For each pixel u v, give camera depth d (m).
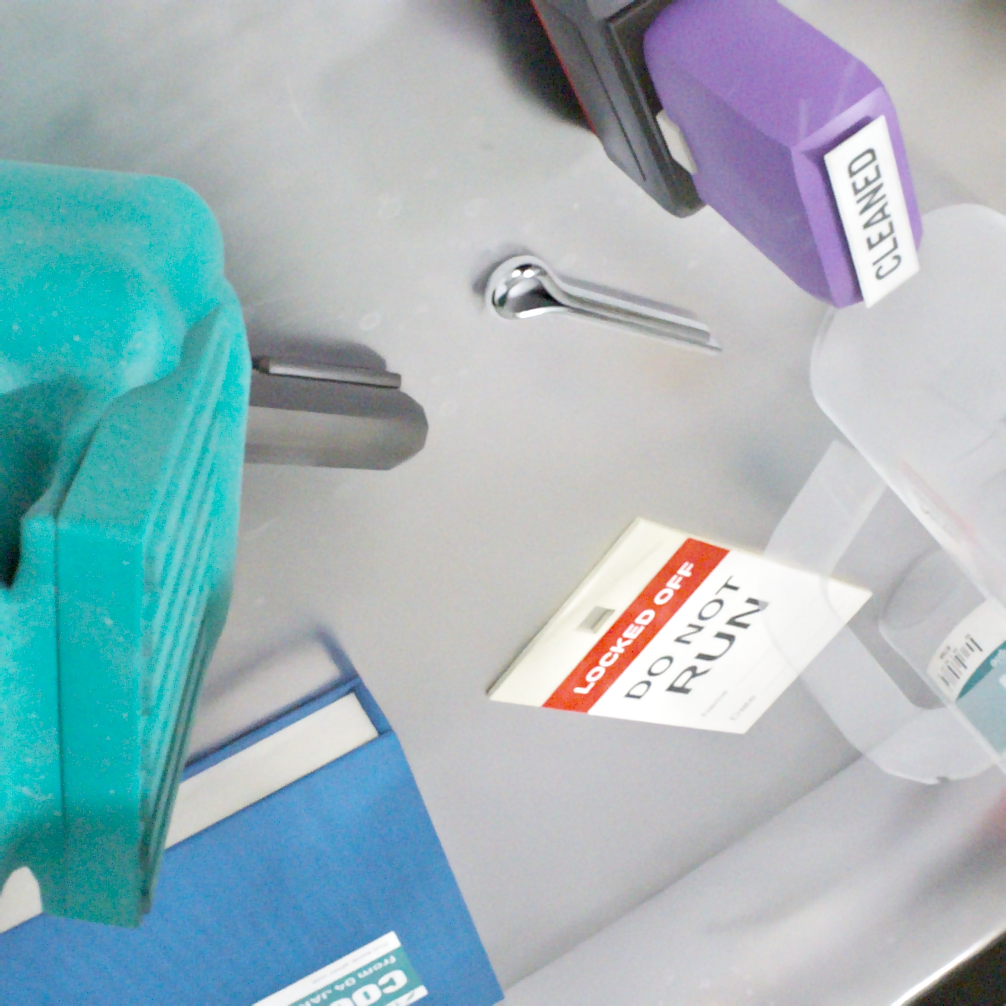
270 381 0.297
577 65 0.270
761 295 0.375
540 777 0.487
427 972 0.496
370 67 0.271
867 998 0.558
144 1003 0.418
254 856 0.391
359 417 0.308
